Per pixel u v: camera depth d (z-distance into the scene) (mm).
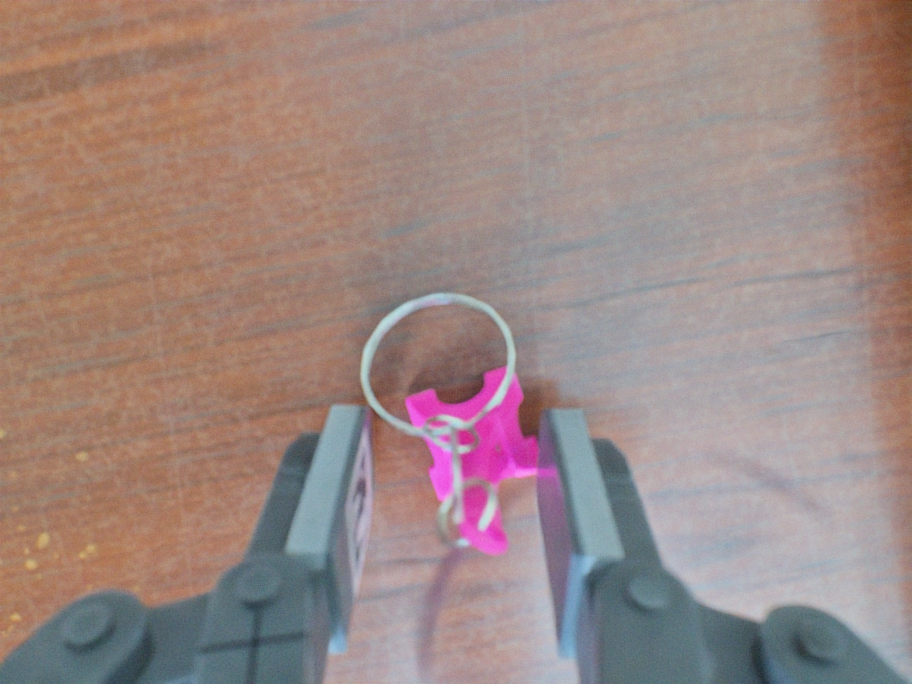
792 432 130
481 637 136
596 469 100
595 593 84
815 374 128
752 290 126
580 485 97
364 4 120
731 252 125
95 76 122
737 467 131
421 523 133
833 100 121
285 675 68
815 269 125
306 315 128
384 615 136
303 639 72
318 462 101
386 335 128
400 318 125
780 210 124
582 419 112
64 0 120
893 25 119
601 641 73
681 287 126
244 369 129
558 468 100
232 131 123
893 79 120
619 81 121
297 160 124
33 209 125
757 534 133
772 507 132
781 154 122
